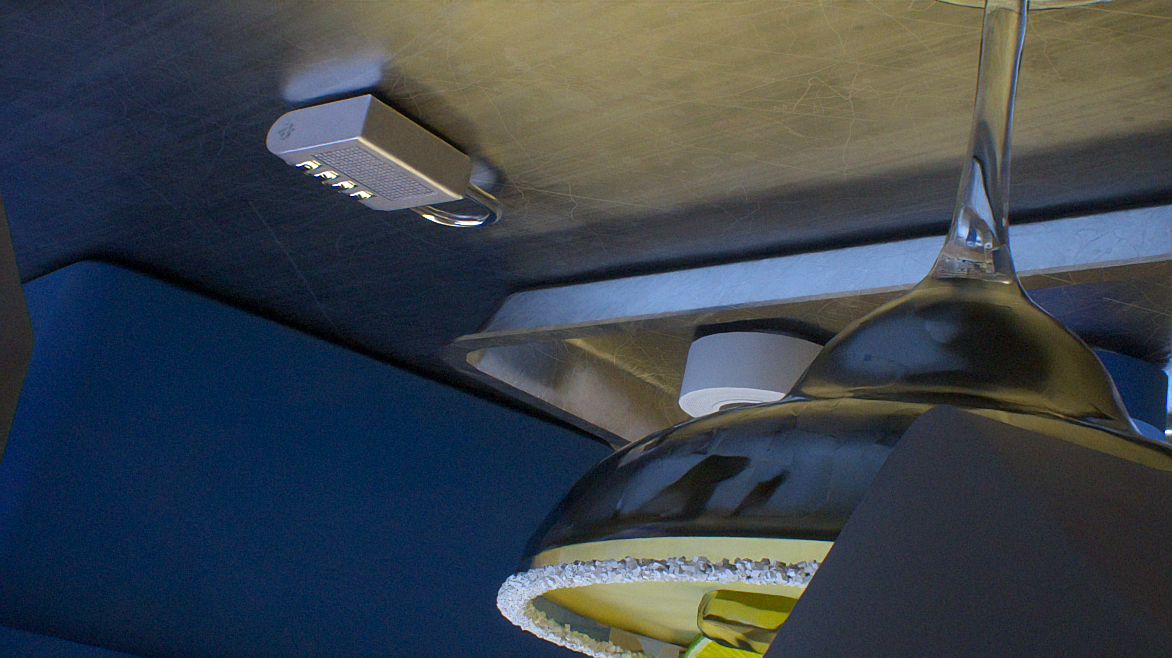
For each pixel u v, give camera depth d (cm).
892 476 6.9
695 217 46.1
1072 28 33.6
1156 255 37.8
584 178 44.7
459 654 62.4
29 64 43.2
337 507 60.5
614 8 35.7
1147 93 35.7
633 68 38.2
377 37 38.7
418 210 46.4
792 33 35.5
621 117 40.8
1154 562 5.0
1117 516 5.5
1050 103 36.7
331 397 61.5
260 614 57.3
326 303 58.8
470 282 54.2
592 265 51.0
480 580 64.0
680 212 45.9
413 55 39.3
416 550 62.3
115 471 55.0
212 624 56.0
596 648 26.8
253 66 41.2
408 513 62.5
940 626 5.7
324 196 48.9
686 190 44.4
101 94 44.3
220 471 57.6
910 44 35.2
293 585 58.4
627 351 58.5
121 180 50.2
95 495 54.3
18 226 55.9
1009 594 5.2
